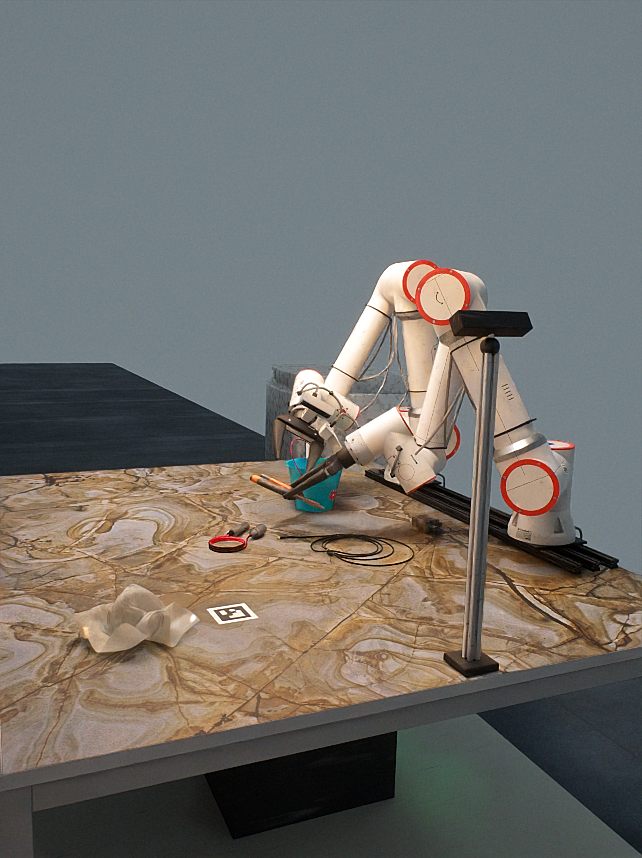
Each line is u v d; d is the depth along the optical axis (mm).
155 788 1670
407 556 1627
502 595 1416
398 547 1687
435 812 1615
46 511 1901
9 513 1875
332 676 1086
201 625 1248
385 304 2115
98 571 1486
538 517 1654
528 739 2319
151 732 932
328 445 3714
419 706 1069
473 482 1091
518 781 1730
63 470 5853
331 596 1389
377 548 1665
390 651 1171
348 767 1599
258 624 1258
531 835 1551
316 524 1850
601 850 1513
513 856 1490
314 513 1949
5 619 1251
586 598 1413
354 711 1014
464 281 1520
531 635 1243
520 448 1519
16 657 1119
